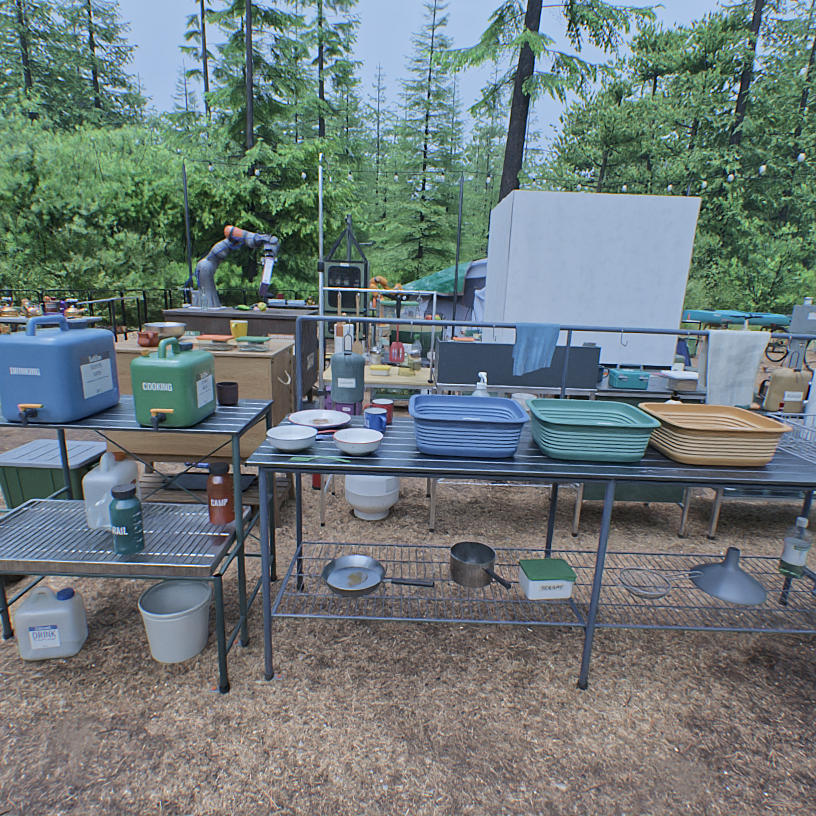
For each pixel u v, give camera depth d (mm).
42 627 1731
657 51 20091
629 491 2778
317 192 13965
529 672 1802
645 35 20937
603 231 3040
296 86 14518
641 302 3136
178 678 1714
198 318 4594
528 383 2587
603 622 2088
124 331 7179
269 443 1686
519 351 2011
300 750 1470
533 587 1804
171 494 2816
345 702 1643
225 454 2654
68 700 1610
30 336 1611
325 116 18578
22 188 10925
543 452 1677
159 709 1590
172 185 13465
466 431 1589
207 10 17286
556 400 1872
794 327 7565
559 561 1906
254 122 16381
